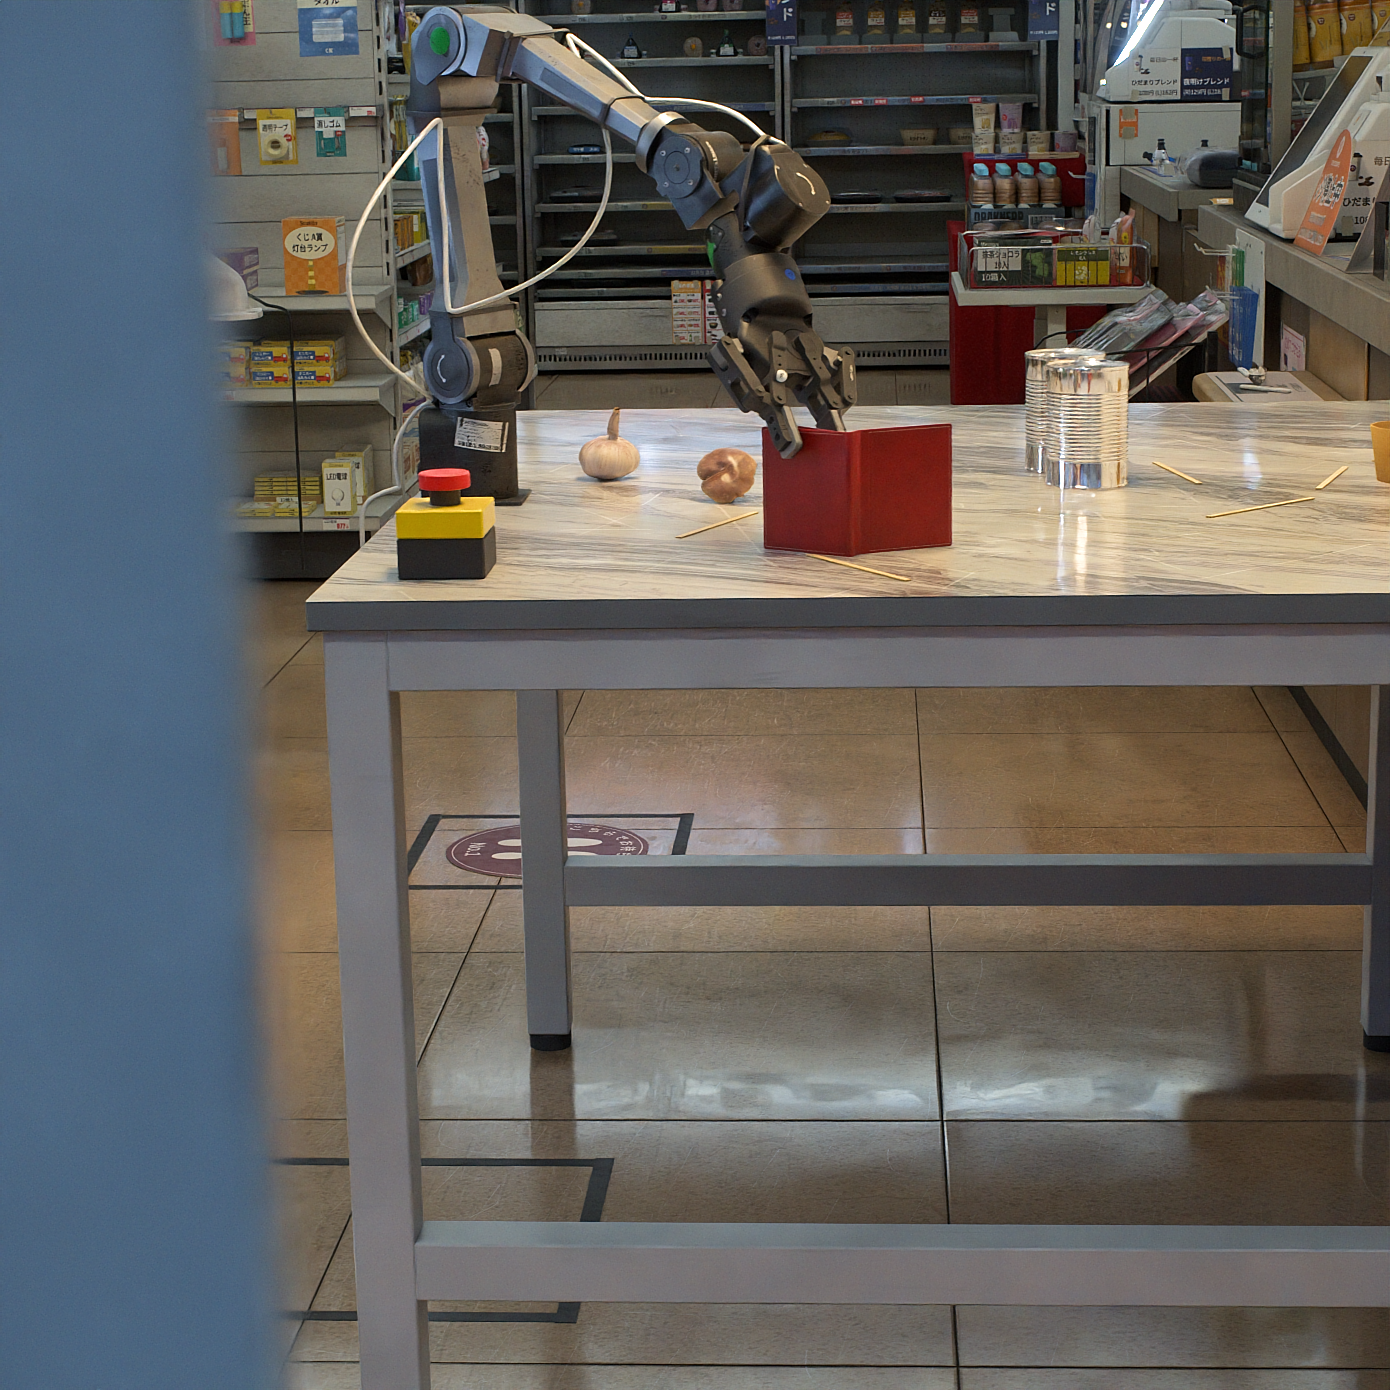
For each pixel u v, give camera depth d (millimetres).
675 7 10132
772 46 10503
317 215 6506
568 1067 3324
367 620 2161
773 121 10563
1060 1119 3131
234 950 114
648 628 2150
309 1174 3022
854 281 10427
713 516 2511
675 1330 2636
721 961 3697
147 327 108
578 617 2150
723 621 2144
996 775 4600
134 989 114
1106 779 4560
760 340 2326
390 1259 2286
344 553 6380
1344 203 4793
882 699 5148
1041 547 2324
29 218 108
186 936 114
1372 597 2107
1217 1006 3483
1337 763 4604
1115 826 4288
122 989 114
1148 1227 2283
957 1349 2585
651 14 10122
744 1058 3341
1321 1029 3394
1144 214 7395
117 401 109
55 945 114
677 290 10244
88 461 110
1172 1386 2504
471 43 2484
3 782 113
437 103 2530
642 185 10659
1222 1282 2244
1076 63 10015
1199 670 2138
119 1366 118
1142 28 8081
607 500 2612
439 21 2500
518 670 2173
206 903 113
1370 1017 3304
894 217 10628
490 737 4927
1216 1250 2239
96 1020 115
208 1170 116
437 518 2228
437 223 2568
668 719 5031
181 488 110
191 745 112
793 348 2342
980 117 9142
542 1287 2282
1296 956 3665
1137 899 3292
